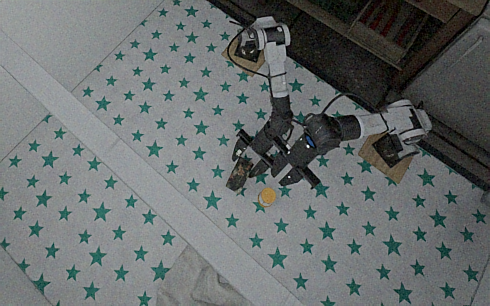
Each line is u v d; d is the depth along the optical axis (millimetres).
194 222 511
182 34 1724
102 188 1421
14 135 1447
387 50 2356
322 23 2747
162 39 1712
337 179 1437
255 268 486
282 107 1268
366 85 2526
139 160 548
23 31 1184
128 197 1406
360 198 1406
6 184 1427
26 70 613
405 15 2531
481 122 2160
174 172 1447
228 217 1376
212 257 492
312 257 1318
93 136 564
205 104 1571
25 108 1409
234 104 1572
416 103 2395
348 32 2459
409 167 1457
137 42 1705
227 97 1586
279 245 1335
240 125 1531
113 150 554
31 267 1303
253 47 1578
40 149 1487
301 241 1341
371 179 1437
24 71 612
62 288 1275
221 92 1596
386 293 1271
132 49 1688
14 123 1405
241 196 1408
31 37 1227
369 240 1343
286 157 1118
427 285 1281
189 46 1695
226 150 1485
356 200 1403
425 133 1096
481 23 1775
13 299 1053
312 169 1453
